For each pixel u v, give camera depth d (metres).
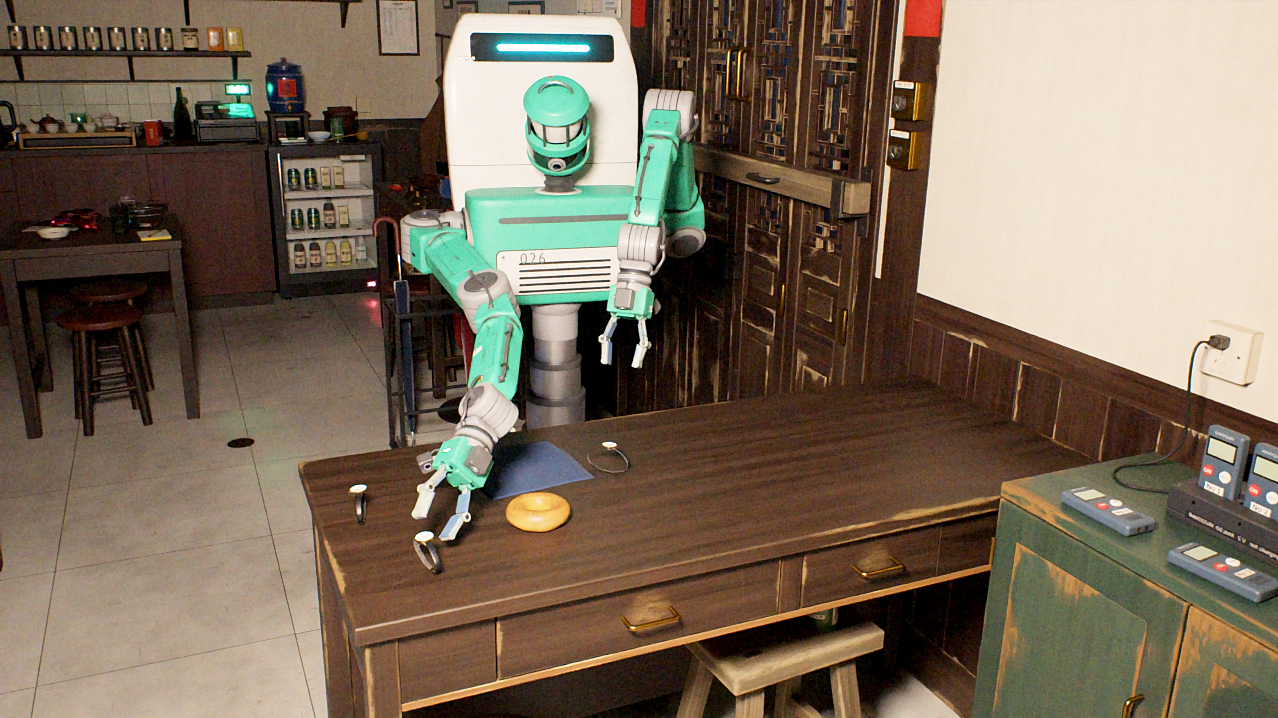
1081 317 2.022
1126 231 1.906
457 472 1.599
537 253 2.250
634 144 2.449
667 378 3.799
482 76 2.319
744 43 3.043
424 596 1.479
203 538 3.258
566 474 1.882
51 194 5.260
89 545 3.202
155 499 3.512
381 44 6.233
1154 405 1.890
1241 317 1.717
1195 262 1.783
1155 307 1.866
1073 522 1.587
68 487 3.588
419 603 1.461
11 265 3.793
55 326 5.408
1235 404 1.743
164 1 5.726
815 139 2.775
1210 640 1.389
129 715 2.433
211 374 4.737
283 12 5.983
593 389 4.364
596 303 4.258
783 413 2.200
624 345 4.023
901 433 2.105
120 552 3.164
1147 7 1.817
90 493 3.547
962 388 2.355
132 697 2.497
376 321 5.609
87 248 3.873
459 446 1.605
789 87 2.851
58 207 5.289
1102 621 1.552
